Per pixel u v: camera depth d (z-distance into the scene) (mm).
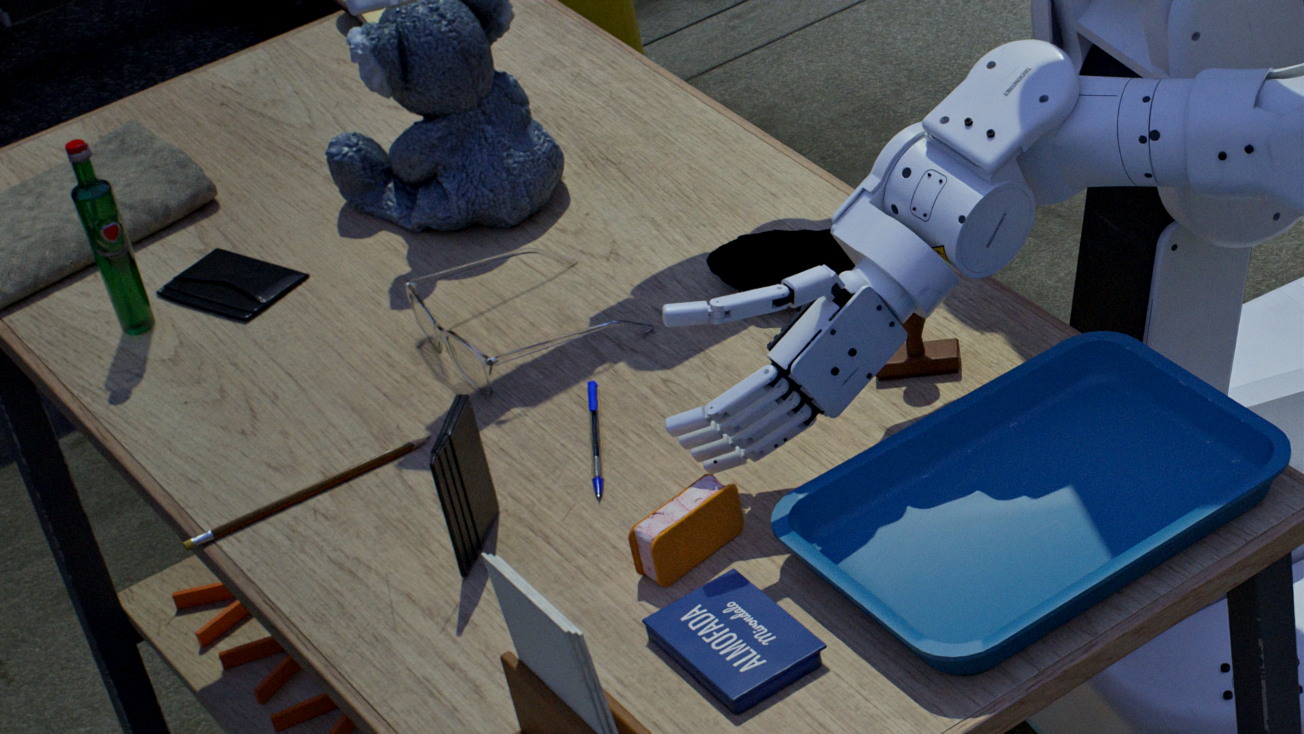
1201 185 1912
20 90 4036
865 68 3897
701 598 1840
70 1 3577
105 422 2086
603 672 1811
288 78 2502
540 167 2256
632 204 2281
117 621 2646
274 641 2569
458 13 2208
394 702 1804
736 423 1901
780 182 2291
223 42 4109
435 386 2091
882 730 1746
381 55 2168
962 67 3878
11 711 2923
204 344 2162
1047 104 1910
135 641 2670
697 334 2120
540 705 1695
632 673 1808
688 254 2213
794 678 1786
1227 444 1941
